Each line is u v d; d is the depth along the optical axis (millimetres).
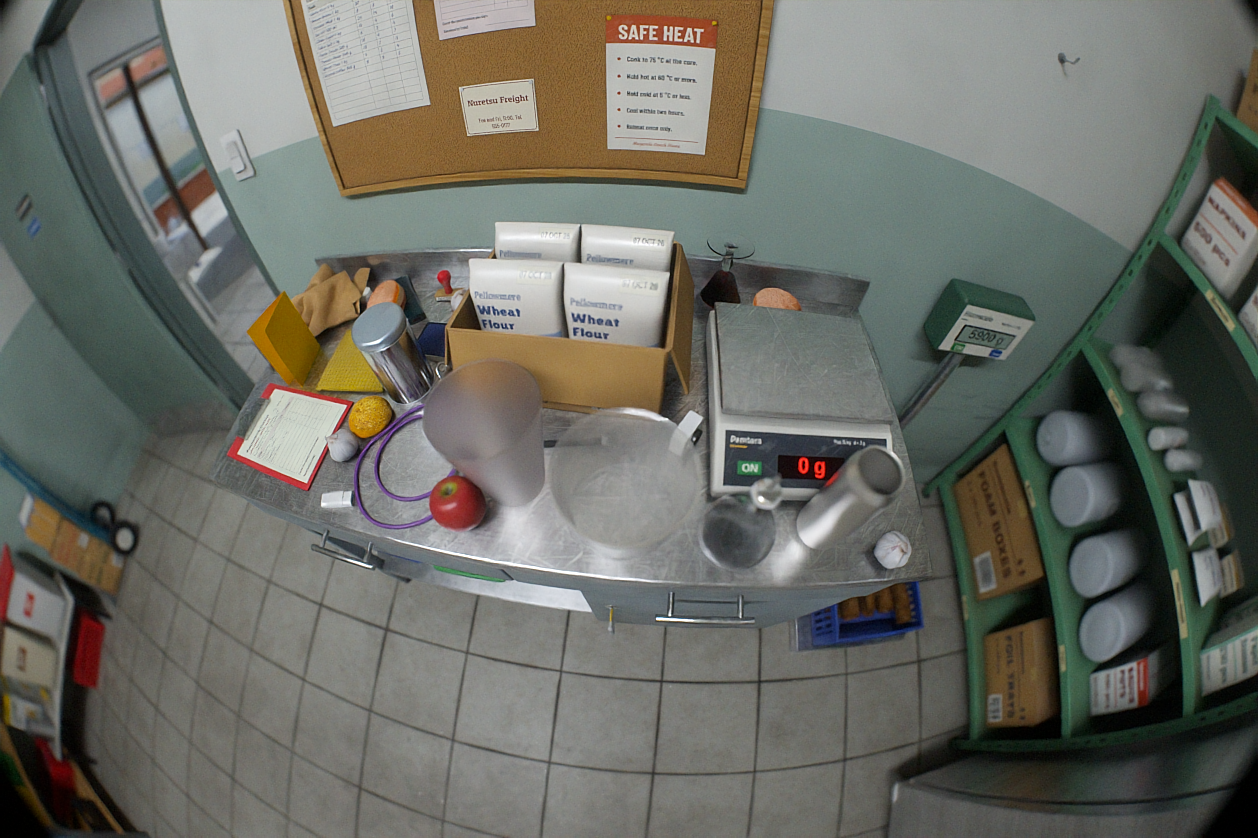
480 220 702
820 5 357
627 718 959
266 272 805
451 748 861
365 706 900
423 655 1039
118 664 613
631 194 645
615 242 547
